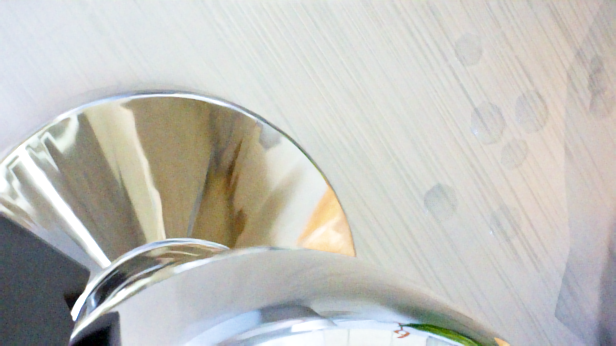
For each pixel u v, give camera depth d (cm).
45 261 6.9
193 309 6.1
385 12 14.1
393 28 14.2
